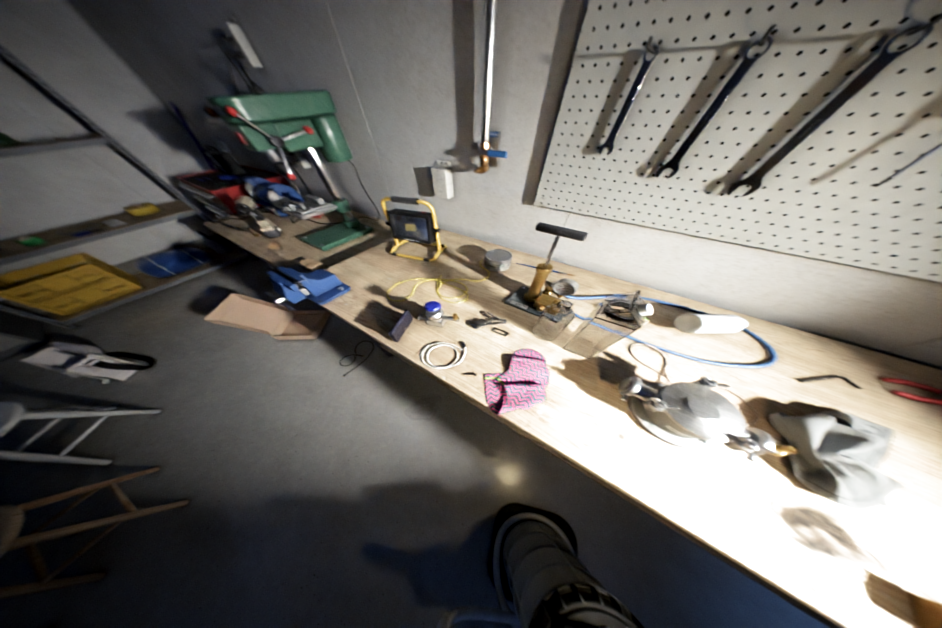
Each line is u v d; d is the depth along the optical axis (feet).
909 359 1.881
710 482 1.317
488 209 3.002
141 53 4.660
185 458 3.875
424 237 2.849
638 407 1.586
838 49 1.083
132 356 5.413
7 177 5.155
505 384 1.737
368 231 4.002
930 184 1.219
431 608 2.686
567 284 1.980
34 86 4.770
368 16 2.055
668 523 2.582
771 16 1.107
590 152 1.898
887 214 1.362
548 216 2.621
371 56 2.306
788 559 1.103
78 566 3.029
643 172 1.815
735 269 2.046
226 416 4.348
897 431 1.462
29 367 5.303
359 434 4.042
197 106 5.134
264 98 2.292
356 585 2.829
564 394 1.706
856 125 1.202
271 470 3.710
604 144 1.765
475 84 2.019
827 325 2.001
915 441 1.421
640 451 1.435
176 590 2.853
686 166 1.659
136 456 3.923
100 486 3.148
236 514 3.342
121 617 2.721
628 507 3.244
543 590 1.801
